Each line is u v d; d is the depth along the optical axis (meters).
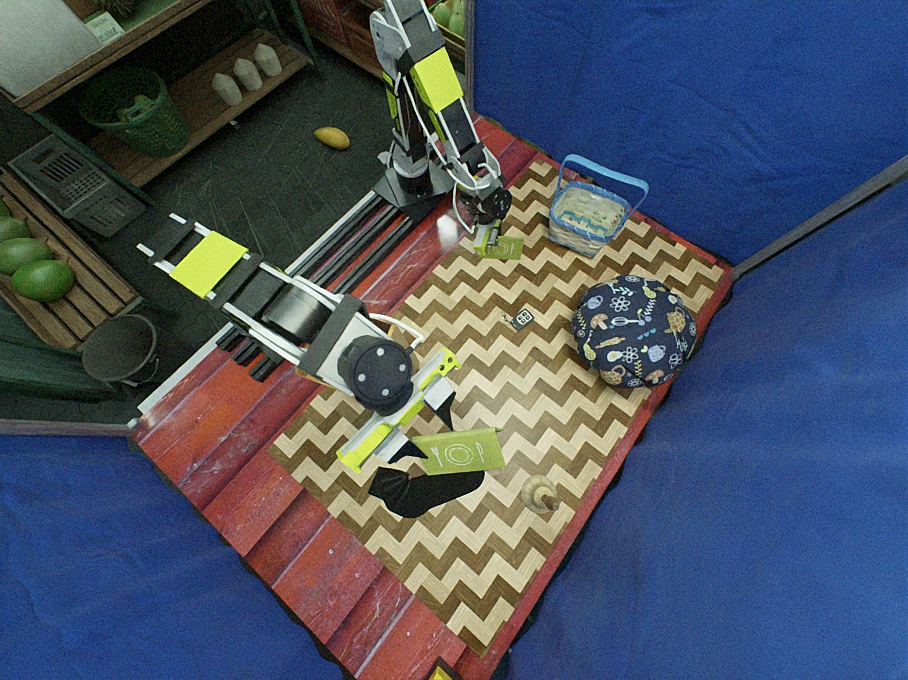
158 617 0.510
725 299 1.746
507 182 1.008
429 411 0.801
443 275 0.910
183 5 1.481
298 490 0.750
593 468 0.766
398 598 0.691
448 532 0.725
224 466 0.764
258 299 0.328
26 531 0.476
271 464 0.766
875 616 0.250
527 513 0.737
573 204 0.922
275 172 1.968
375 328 0.324
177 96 2.001
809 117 0.600
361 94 2.159
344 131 2.066
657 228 0.963
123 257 1.793
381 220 0.935
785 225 0.773
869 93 0.538
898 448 0.313
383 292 0.897
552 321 0.872
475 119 1.082
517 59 0.866
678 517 0.505
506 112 1.018
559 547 0.721
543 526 0.730
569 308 0.884
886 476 0.299
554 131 0.968
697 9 0.589
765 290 0.728
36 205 1.627
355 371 0.287
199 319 1.691
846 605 0.268
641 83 0.739
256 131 2.060
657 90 0.720
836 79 0.546
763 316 0.685
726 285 0.911
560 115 0.917
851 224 0.622
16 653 0.369
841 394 0.396
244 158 1.998
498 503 0.743
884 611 0.247
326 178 1.958
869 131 0.574
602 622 0.503
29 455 0.586
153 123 1.682
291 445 0.776
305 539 0.722
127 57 1.862
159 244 0.402
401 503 0.738
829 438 0.381
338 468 0.762
